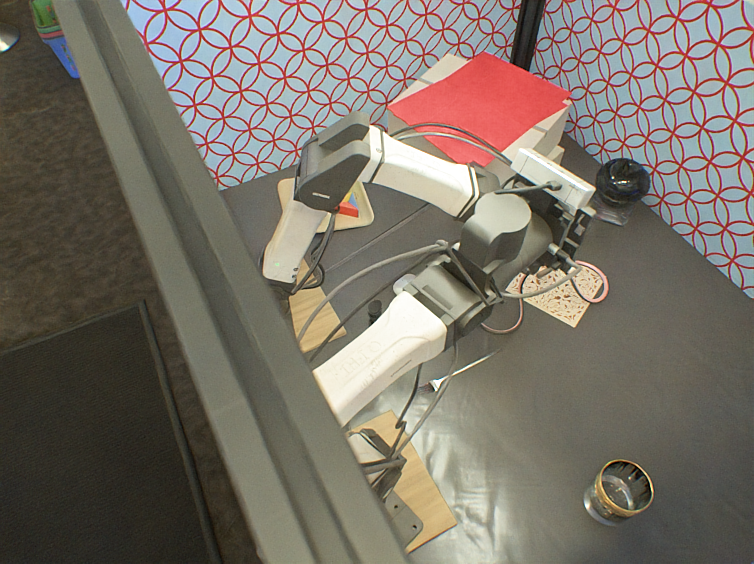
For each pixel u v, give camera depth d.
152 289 2.088
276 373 0.209
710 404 1.003
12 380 1.867
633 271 1.176
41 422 1.781
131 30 0.345
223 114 1.179
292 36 1.127
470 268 0.615
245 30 1.072
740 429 0.976
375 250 1.212
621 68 1.203
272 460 0.190
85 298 2.066
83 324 1.993
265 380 0.217
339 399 0.539
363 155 0.743
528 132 1.126
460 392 1.018
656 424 0.982
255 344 0.217
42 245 2.215
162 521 1.606
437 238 1.231
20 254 2.189
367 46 1.227
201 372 0.209
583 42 1.269
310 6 1.099
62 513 1.620
